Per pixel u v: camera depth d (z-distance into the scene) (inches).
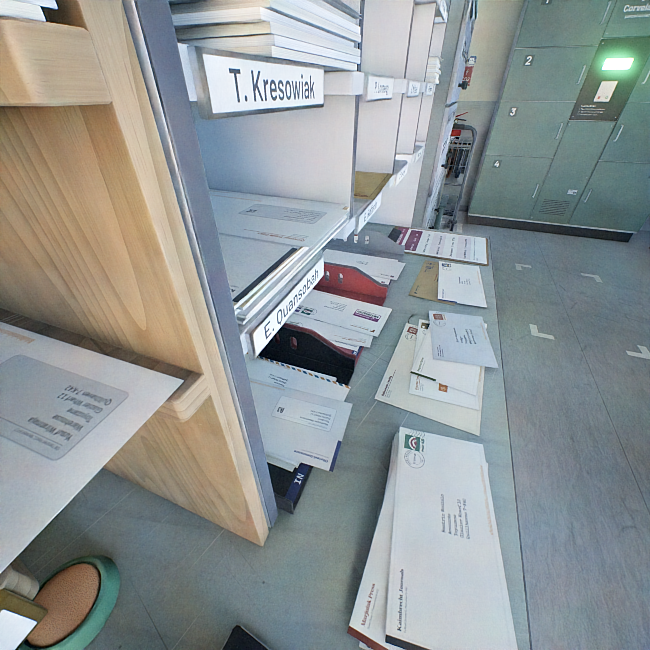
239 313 8.30
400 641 10.46
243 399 8.87
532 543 39.76
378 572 12.05
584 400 58.07
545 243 117.49
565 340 71.98
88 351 7.47
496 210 126.58
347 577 12.76
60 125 4.46
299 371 20.74
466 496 14.20
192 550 13.51
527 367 64.99
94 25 3.58
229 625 11.62
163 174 4.86
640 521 41.78
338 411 18.03
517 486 45.48
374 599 11.41
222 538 13.87
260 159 15.28
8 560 4.17
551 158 111.08
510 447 17.42
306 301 28.65
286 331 22.20
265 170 15.50
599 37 91.66
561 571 37.45
